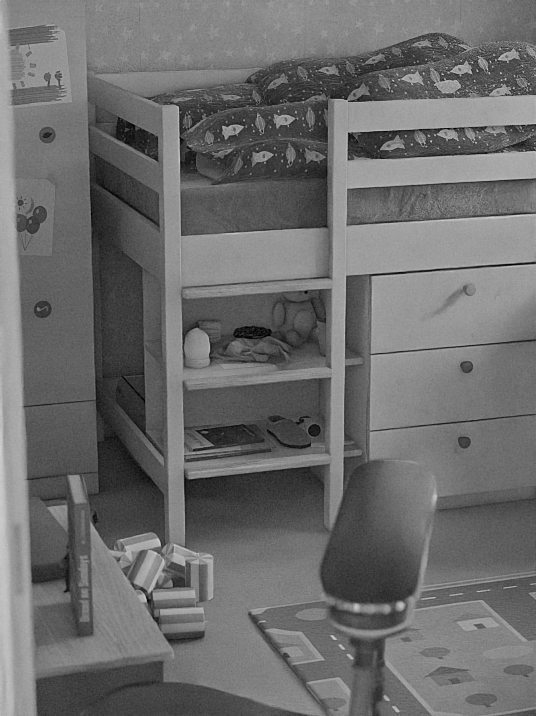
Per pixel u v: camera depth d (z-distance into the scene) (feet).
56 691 8.742
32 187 14.681
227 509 15.241
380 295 14.359
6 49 5.036
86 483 15.561
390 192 14.210
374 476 7.423
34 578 9.724
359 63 16.037
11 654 5.274
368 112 13.898
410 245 14.329
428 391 14.745
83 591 8.980
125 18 16.332
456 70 14.726
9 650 5.158
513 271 14.711
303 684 11.814
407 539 6.779
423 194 14.317
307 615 12.882
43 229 14.808
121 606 9.433
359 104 13.855
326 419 14.517
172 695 7.938
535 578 13.589
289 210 13.987
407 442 14.807
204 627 12.457
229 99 15.672
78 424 15.378
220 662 12.158
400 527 6.857
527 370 15.012
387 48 16.183
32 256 14.839
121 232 15.177
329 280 14.041
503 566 13.923
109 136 15.492
